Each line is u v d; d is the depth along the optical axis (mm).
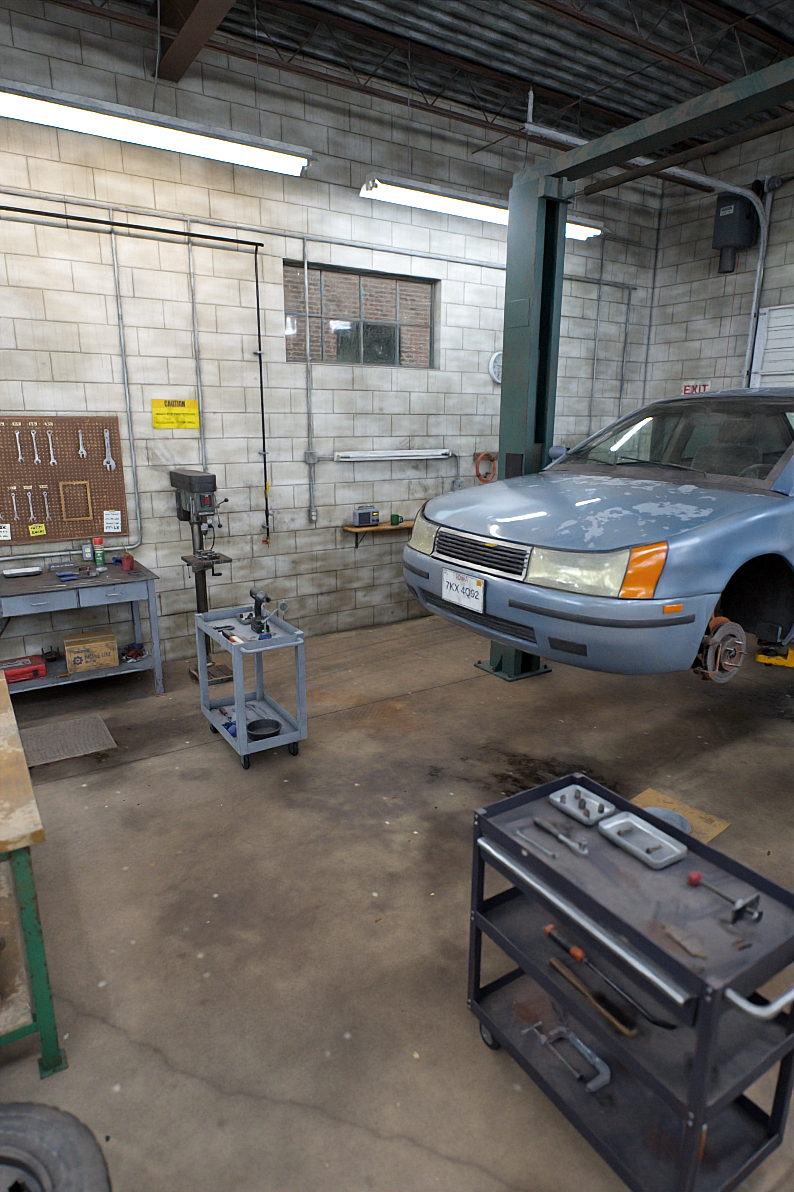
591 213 7228
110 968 2590
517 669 5513
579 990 1892
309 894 2998
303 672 4038
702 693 5221
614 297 7661
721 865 1883
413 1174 1890
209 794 3789
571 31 5014
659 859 1911
